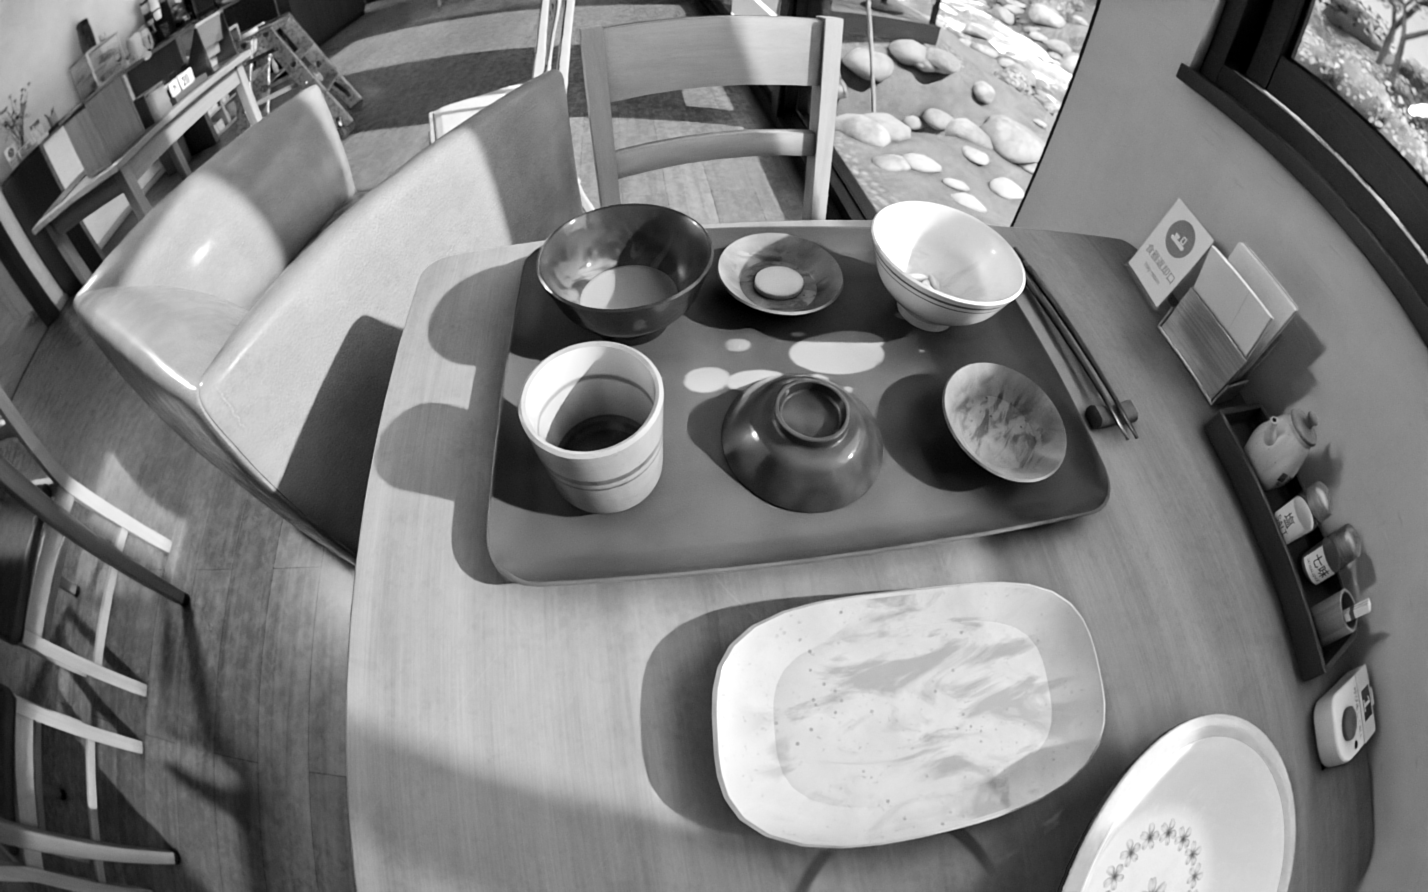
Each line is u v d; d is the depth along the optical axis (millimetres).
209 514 1013
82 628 759
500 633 261
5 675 547
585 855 202
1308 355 306
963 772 219
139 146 664
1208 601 269
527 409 244
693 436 324
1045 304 406
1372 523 231
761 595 279
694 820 215
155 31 1638
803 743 230
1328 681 216
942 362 365
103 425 1139
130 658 763
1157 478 324
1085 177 591
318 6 3486
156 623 832
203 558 947
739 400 332
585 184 1754
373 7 4796
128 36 1468
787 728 234
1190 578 280
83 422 1141
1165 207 466
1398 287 174
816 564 289
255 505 1040
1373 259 196
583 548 283
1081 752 209
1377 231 195
